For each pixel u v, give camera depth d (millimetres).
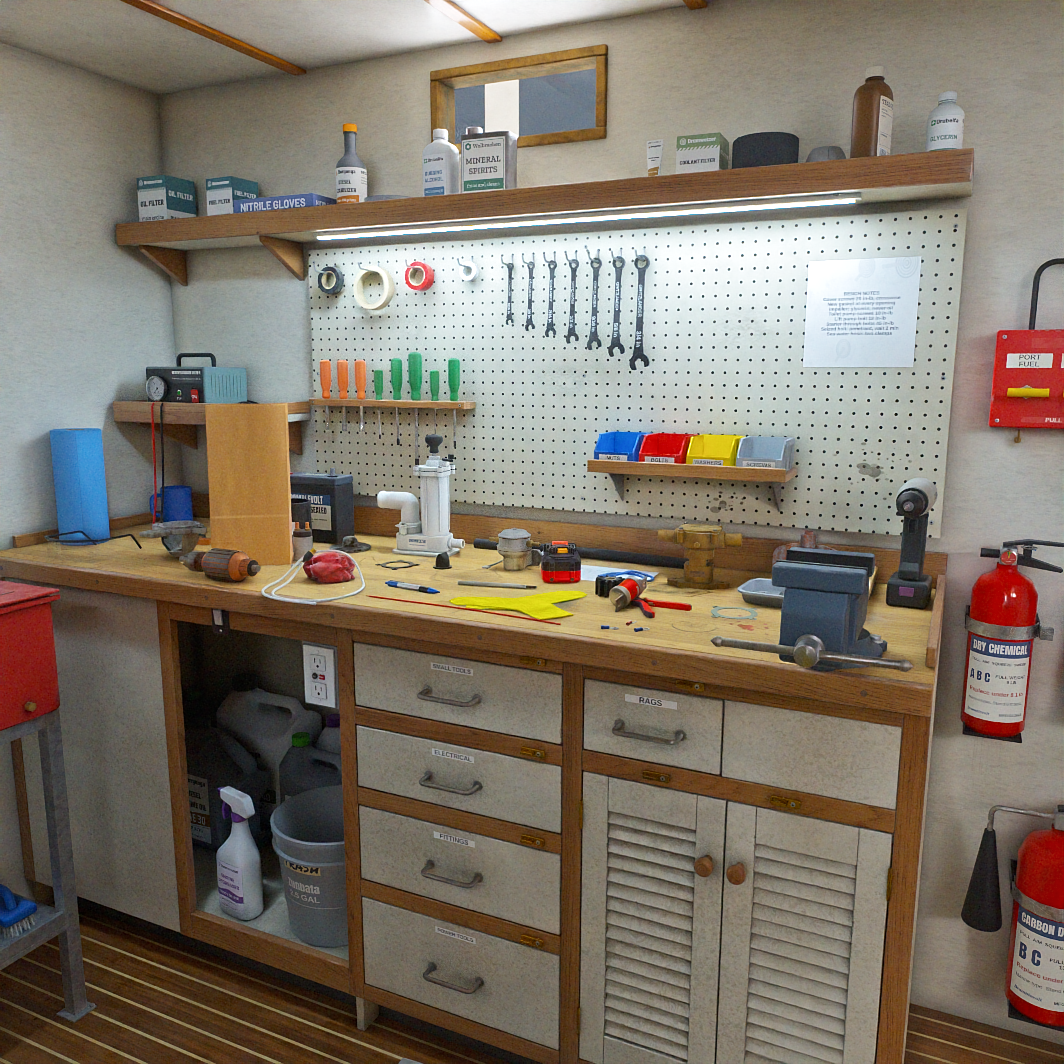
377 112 2128
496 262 2033
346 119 2166
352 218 1991
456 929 1669
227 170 2340
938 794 1831
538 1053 1634
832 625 1154
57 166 2154
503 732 1557
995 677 1636
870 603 1646
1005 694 1635
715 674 1340
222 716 2389
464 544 2053
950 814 1827
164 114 2399
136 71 2208
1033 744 1741
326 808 2077
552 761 1524
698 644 1401
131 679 1943
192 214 2356
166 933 2131
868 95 1545
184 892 1975
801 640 1159
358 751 1701
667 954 1500
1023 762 1753
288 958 1869
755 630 1476
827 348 1763
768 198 1661
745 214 1812
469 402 2084
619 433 1963
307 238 2200
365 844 1731
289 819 2012
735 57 1773
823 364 1770
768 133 1637
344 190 2078
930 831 1849
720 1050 1475
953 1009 1886
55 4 1798
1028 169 1596
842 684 1263
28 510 2156
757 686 1315
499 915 1622
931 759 1826
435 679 1600
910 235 1671
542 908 1580
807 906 1380
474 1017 1684
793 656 1143
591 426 1998
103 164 2266
